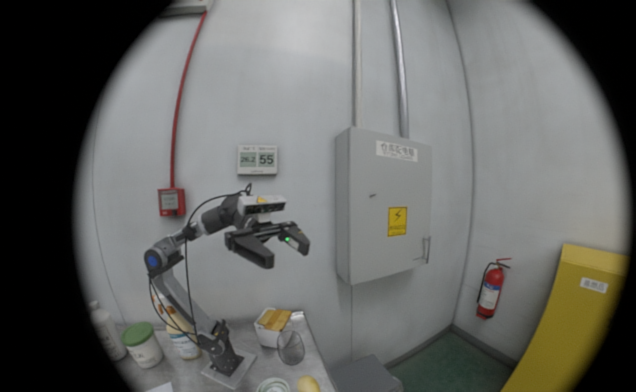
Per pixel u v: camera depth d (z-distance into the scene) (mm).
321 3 561
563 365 349
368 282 898
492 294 1003
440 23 962
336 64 666
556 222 723
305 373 425
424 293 1145
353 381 678
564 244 645
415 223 790
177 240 307
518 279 948
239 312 617
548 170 743
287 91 598
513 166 960
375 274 720
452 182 1132
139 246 408
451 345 1279
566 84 495
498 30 735
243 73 505
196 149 483
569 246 601
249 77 520
